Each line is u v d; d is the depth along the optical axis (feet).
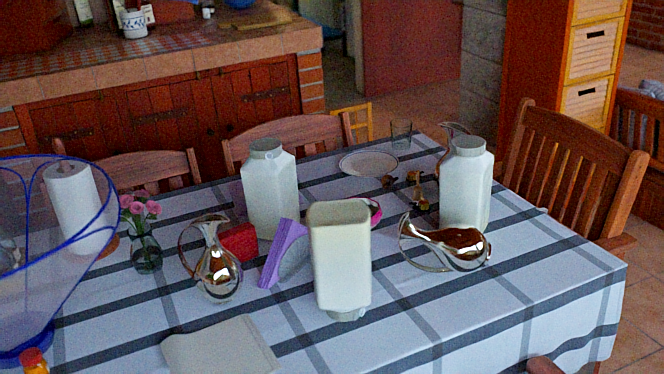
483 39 10.385
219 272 4.204
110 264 4.958
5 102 7.289
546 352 4.484
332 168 6.265
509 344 4.277
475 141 4.679
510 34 9.379
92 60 7.777
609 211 5.591
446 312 4.154
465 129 5.288
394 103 14.919
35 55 8.238
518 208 5.317
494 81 10.344
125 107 8.076
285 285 4.553
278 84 8.886
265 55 8.449
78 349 4.073
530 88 9.294
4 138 7.538
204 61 8.115
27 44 8.313
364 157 6.393
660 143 9.217
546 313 4.308
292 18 9.219
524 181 6.757
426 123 13.653
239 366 3.819
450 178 4.688
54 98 7.646
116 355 3.997
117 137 8.207
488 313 4.114
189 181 8.954
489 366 4.256
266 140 4.967
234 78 8.555
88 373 3.866
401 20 14.779
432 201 5.524
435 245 4.374
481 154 4.625
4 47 8.308
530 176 6.661
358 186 5.877
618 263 4.519
